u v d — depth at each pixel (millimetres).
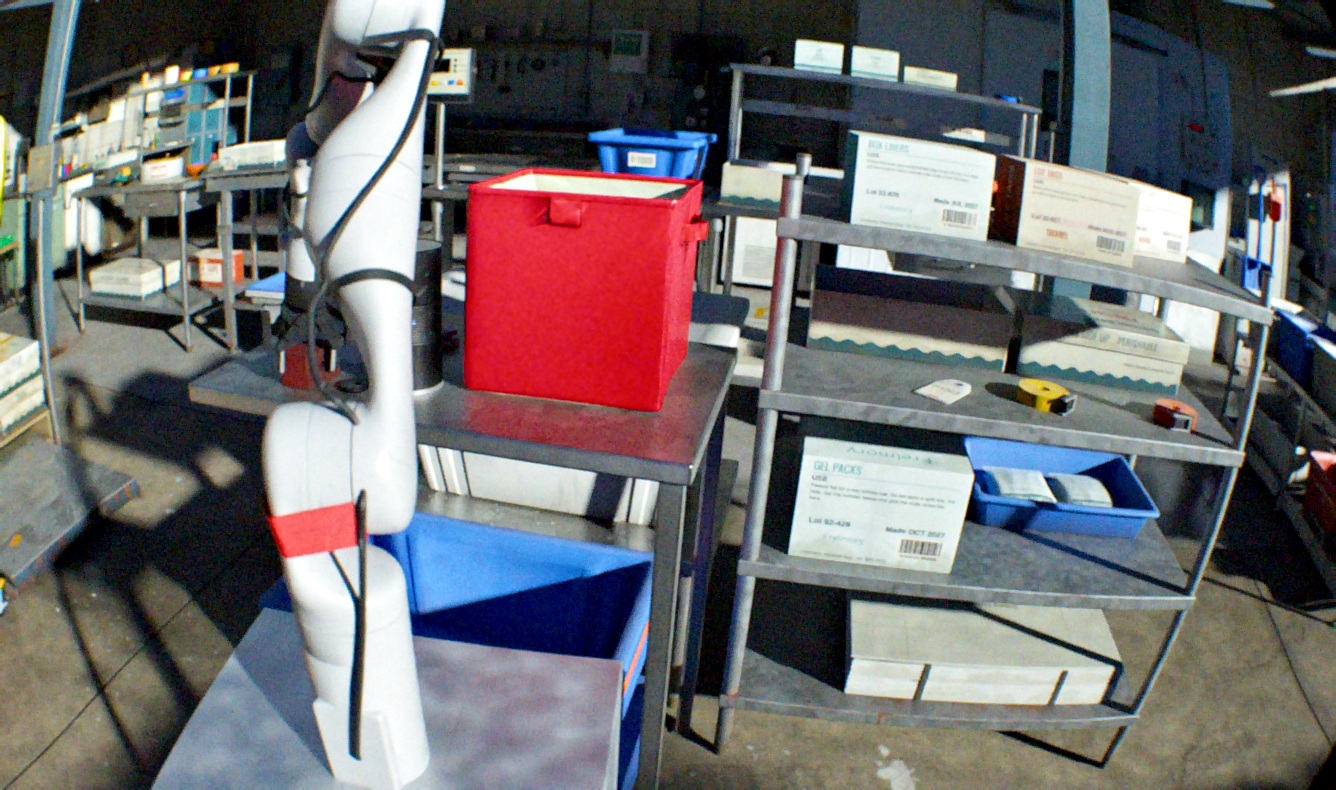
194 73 3733
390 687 586
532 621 1567
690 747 1662
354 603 549
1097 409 1390
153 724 1399
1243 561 2376
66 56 2927
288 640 781
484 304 1107
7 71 4047
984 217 1242
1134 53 4312
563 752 688
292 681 721
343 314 583
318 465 511
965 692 1548
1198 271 1373
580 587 1538
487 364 1135
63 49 2872
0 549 1658
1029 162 1212
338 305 583
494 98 7426
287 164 912
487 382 1144
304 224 584
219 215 5679
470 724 708
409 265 597
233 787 558
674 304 1118
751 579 1485
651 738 1149
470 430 1030
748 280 5563
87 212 5365
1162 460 3276
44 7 4207
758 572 1471
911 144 1220
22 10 3973
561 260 1071
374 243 568
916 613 1696
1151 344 1475
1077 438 1287
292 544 518
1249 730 1440
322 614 543
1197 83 4307
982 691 1542
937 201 1244
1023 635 1611
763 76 6967
